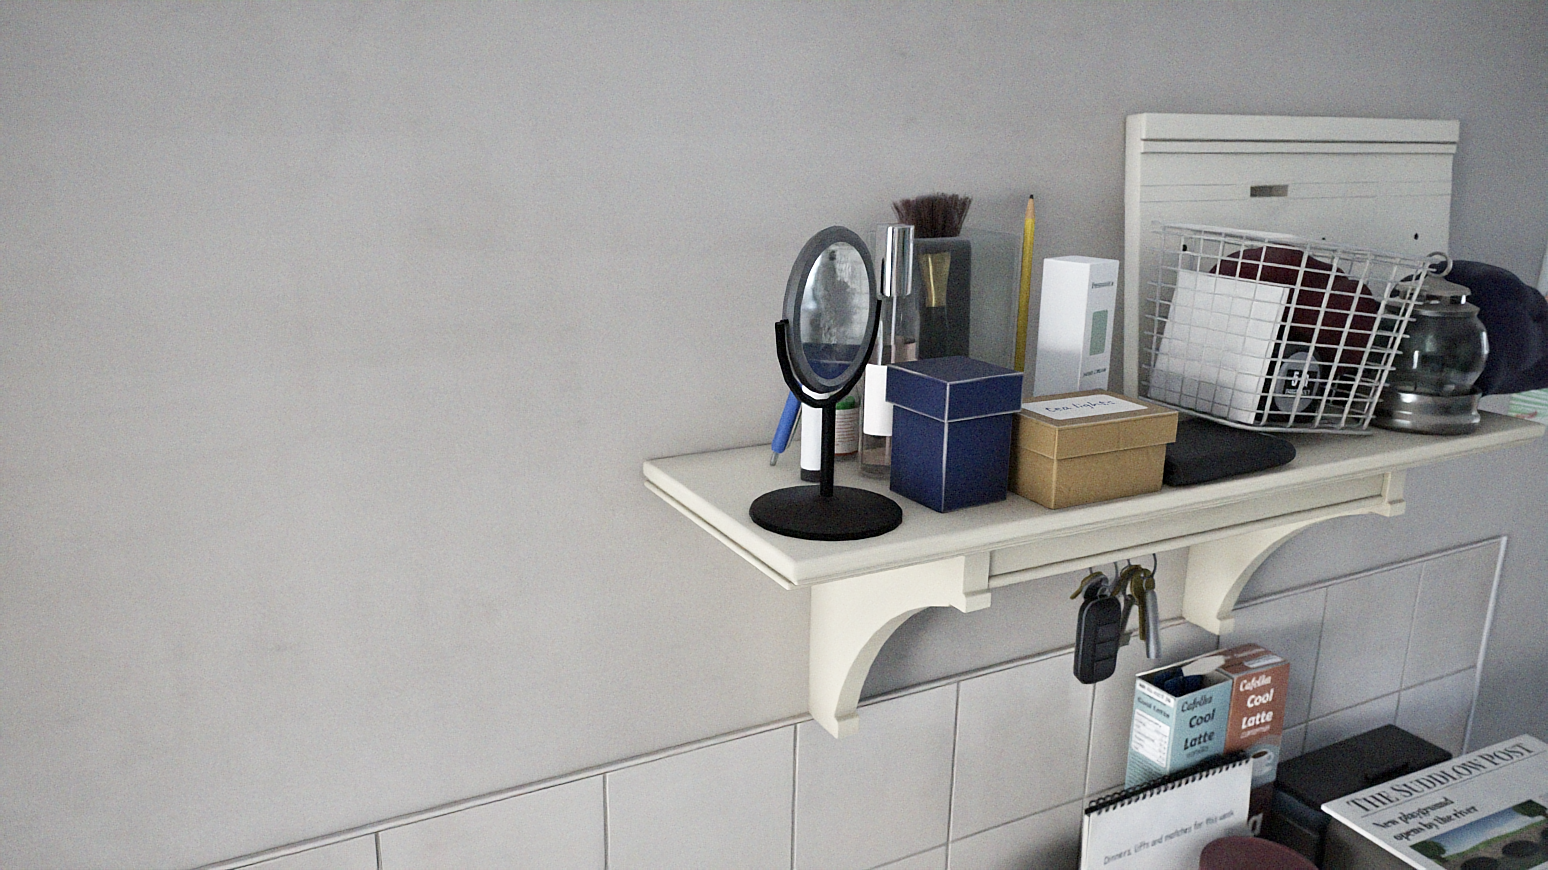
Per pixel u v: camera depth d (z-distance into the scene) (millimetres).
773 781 887
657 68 716
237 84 610
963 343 829
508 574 750
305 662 701
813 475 729
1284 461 776
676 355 769
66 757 649
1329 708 1223
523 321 714
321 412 670
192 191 612
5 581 614
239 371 644
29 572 618
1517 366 926
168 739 673
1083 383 775
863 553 618
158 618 655
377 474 694
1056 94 867
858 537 633
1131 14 883
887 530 645
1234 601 1046
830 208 798
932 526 656
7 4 556
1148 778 1034
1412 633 1264
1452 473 1240
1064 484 687
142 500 636
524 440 733
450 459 713
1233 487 749
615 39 699
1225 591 1032
